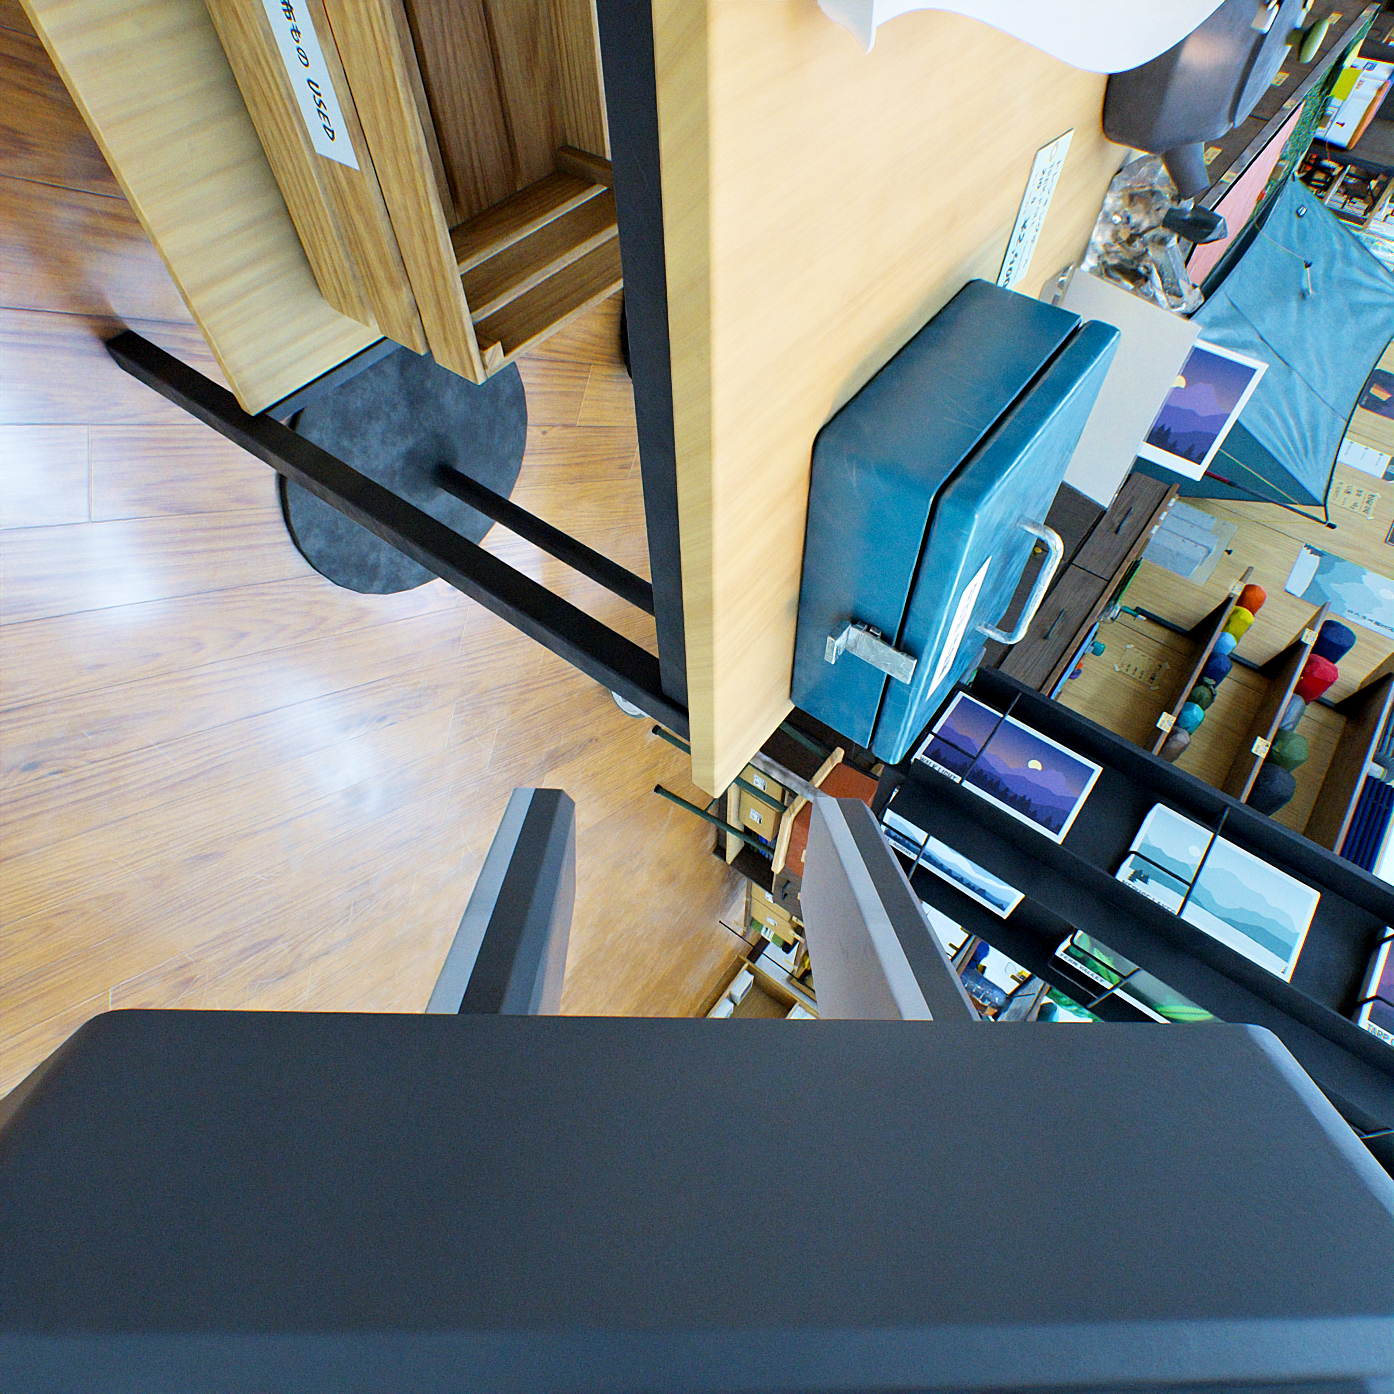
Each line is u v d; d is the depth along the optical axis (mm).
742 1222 50
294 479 694
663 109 231
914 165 328
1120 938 706
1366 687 3175
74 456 799
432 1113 56
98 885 1073
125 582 902
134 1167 51
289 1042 60
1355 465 4131
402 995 1900
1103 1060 63
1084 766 785
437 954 1938
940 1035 64
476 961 85
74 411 779
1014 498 397
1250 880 725
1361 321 3975
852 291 340
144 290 775
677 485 347
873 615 443
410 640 1321
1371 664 3450
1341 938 704
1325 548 3818
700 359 288
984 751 794
